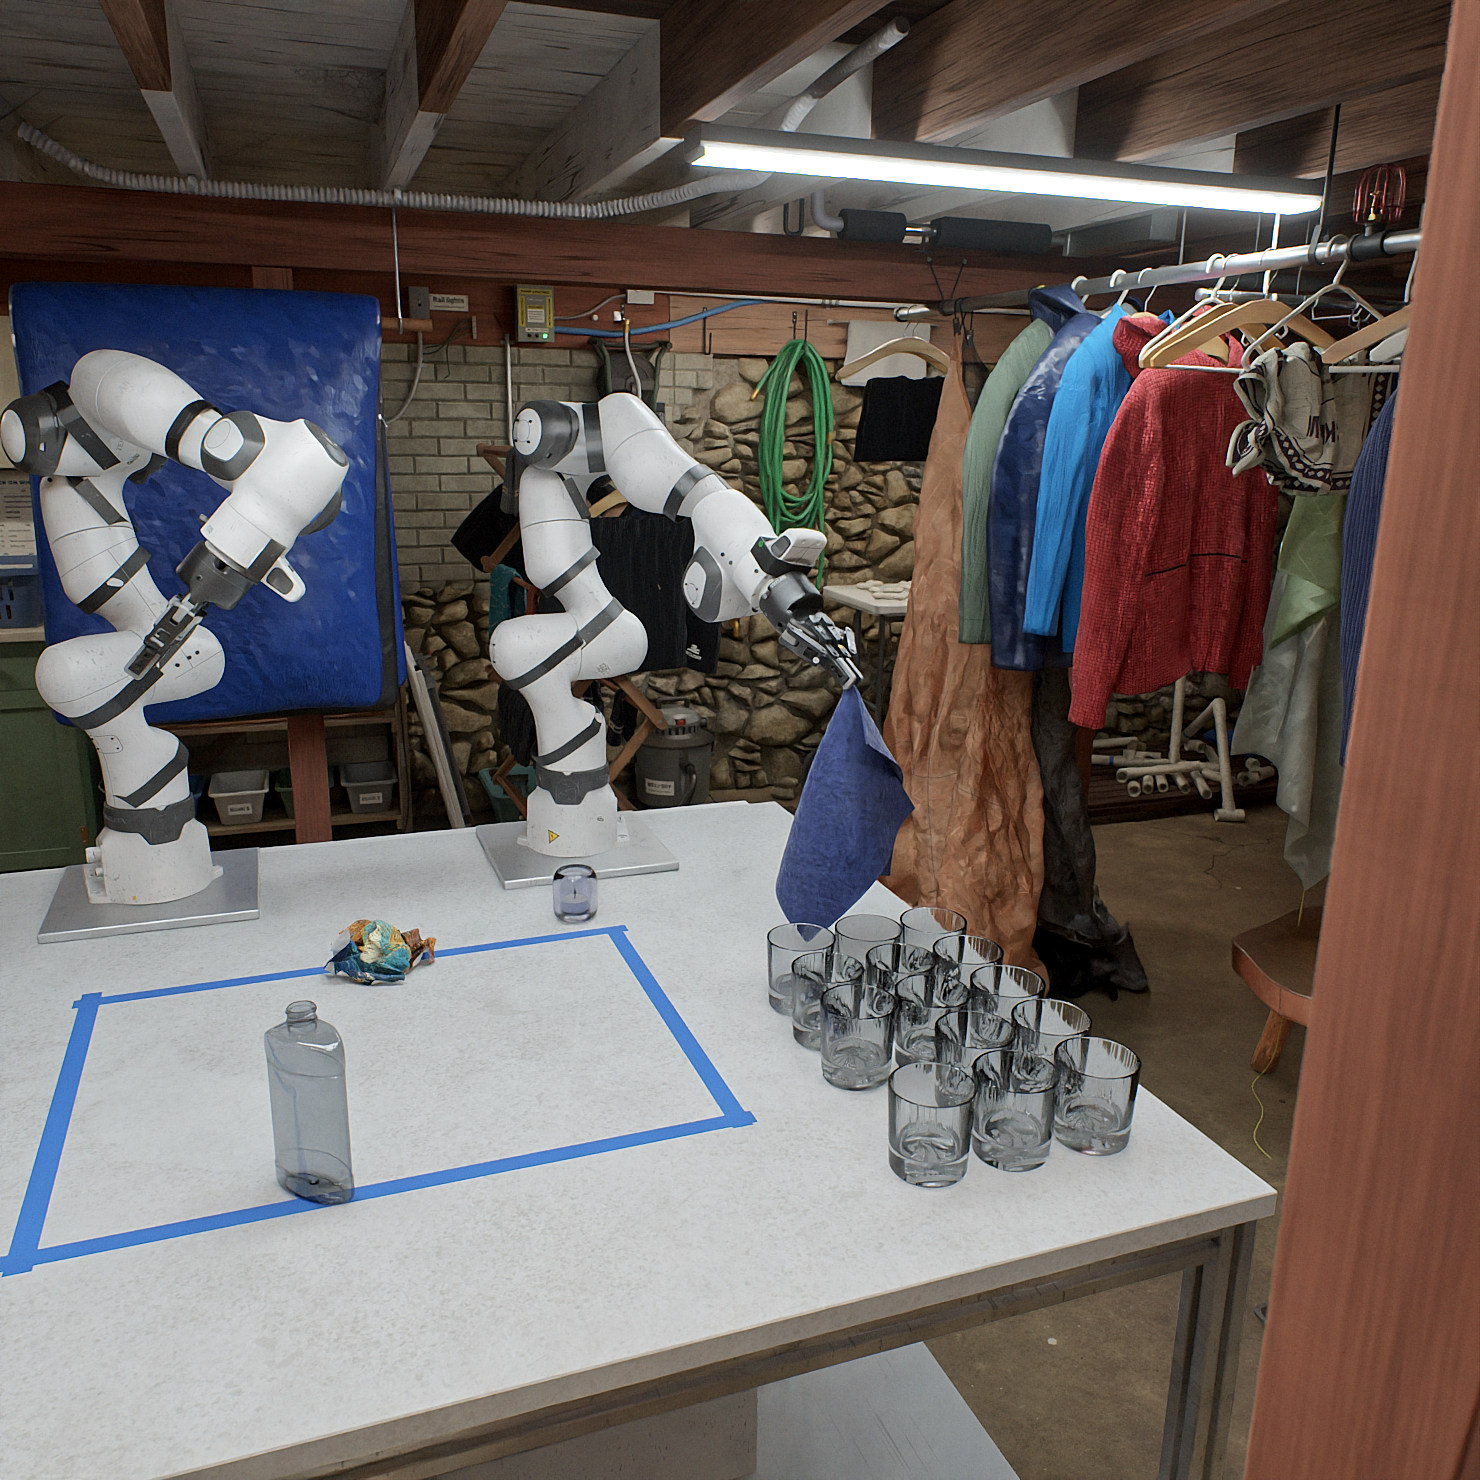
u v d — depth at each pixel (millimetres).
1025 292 3050
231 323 2622
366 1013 1516
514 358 4812
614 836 2056
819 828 1603
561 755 1984
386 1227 1122
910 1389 1828
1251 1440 358
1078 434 2553
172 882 1810
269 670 2730
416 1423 919
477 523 4150
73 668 1668
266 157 3336
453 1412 928
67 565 1728
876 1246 1108
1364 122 2226
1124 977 3588
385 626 3025
